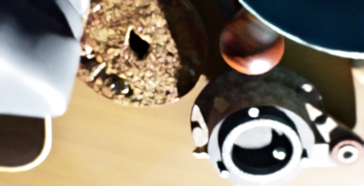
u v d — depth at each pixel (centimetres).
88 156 61.2
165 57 52.3
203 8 51.9
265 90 51.1
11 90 7.3
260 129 51.1
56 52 7.3
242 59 42.5
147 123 58.3
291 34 38.4
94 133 59.7
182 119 57.5
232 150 52.1
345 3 41.7
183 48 51.6
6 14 6.6
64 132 60.2
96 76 54.3
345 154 55.1
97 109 58.4
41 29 7.0
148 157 60.2
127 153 60.3
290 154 51.9
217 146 51.8
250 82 52.1
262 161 52.8
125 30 51.6
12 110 8.4
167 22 50.7
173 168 60.4
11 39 6.7
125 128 58.9
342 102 54.3
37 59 7.1
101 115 58.6
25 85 7.2
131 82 54.0
